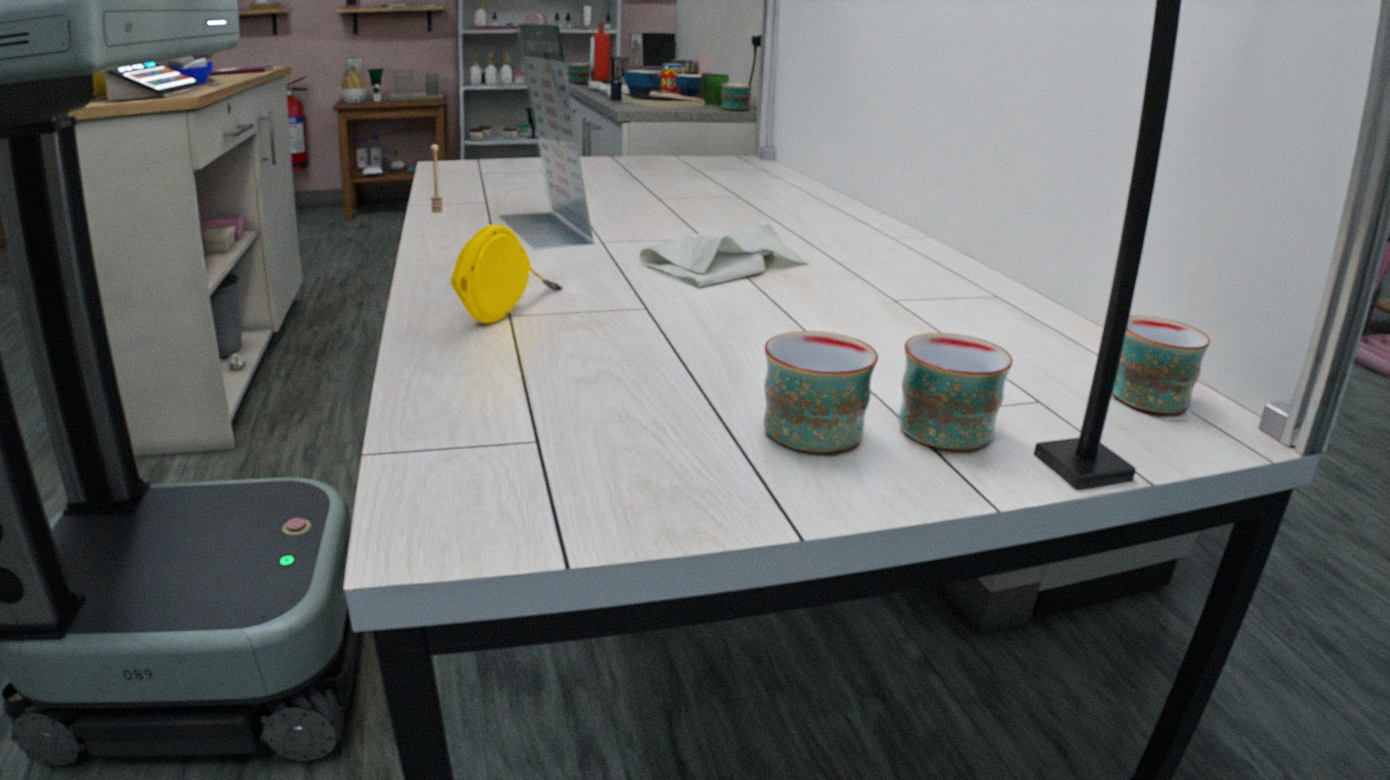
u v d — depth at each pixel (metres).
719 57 2.842
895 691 1.443
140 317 1.911
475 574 0.503
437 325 0.891
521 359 0.815
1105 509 0.627
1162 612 1.644
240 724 1.133
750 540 0.553
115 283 1.861
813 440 0.655
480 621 0.525
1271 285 0.740
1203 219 0.817
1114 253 0.957
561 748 1.294
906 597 1.696
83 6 0.708
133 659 1.053
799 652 1.536
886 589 0.606
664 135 2.353
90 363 1.241
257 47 4.337
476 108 4.819
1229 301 0.794
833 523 0.575
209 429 2.068
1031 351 0.898
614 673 1.464
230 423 2.091
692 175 1.761
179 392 2.009
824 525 0.572
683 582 0.542
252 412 2.310
